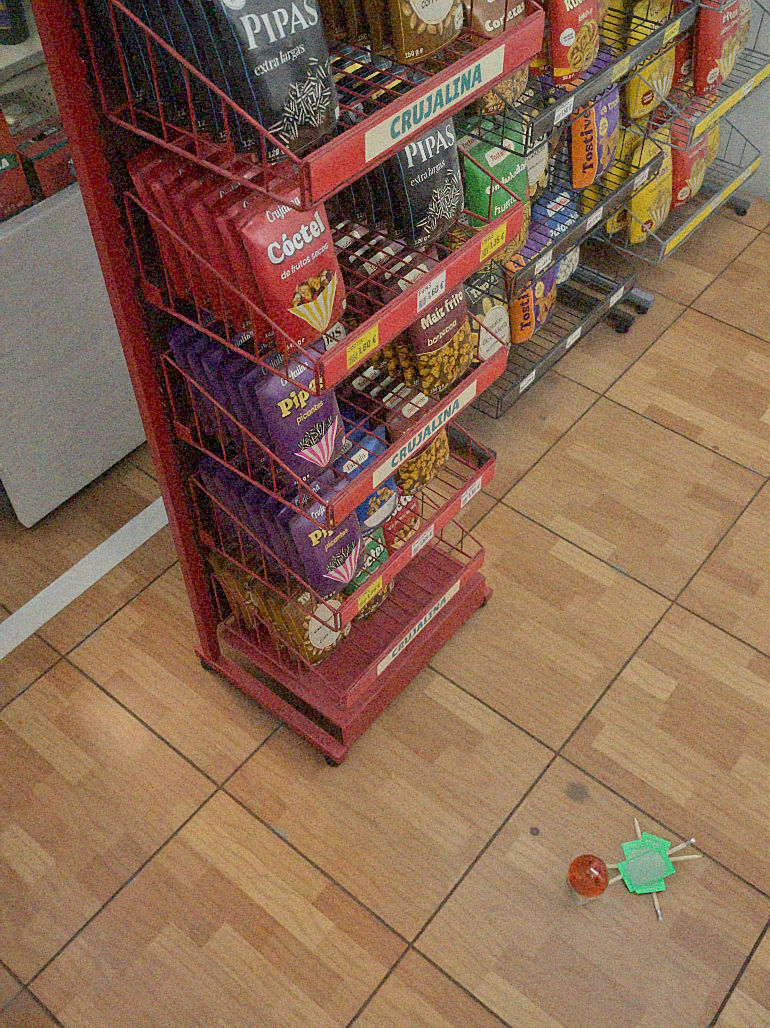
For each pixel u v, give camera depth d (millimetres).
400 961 1692
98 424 2264
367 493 1438
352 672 1908
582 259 2923
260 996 1657
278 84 1019
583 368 2626
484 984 1667
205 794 1881
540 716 1982
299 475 1439
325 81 1065
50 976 1678
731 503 2330
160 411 1500
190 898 1759
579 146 2209
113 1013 1641
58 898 1760
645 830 1833
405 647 1943
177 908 1748
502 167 1975
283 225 1173
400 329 1284
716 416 2511
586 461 2416
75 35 1074
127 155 1228
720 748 1936
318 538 1555
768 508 2320
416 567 2066
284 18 1001
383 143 1063
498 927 1725
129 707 1998
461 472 2395
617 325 2721
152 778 1902
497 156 1961
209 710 1993
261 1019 1635
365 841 1823
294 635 1781
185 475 1641
